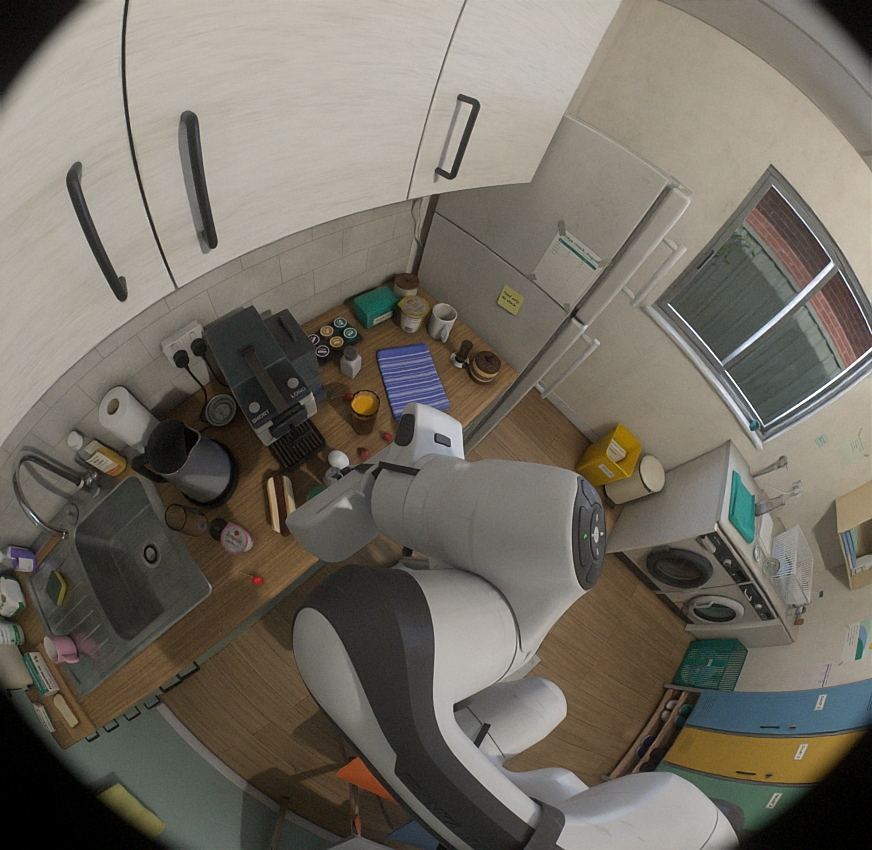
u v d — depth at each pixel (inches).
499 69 11.23
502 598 6.55
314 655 3.87
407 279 39.68
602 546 6.44
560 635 54.50
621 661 52.29
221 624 17.65
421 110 11.37
